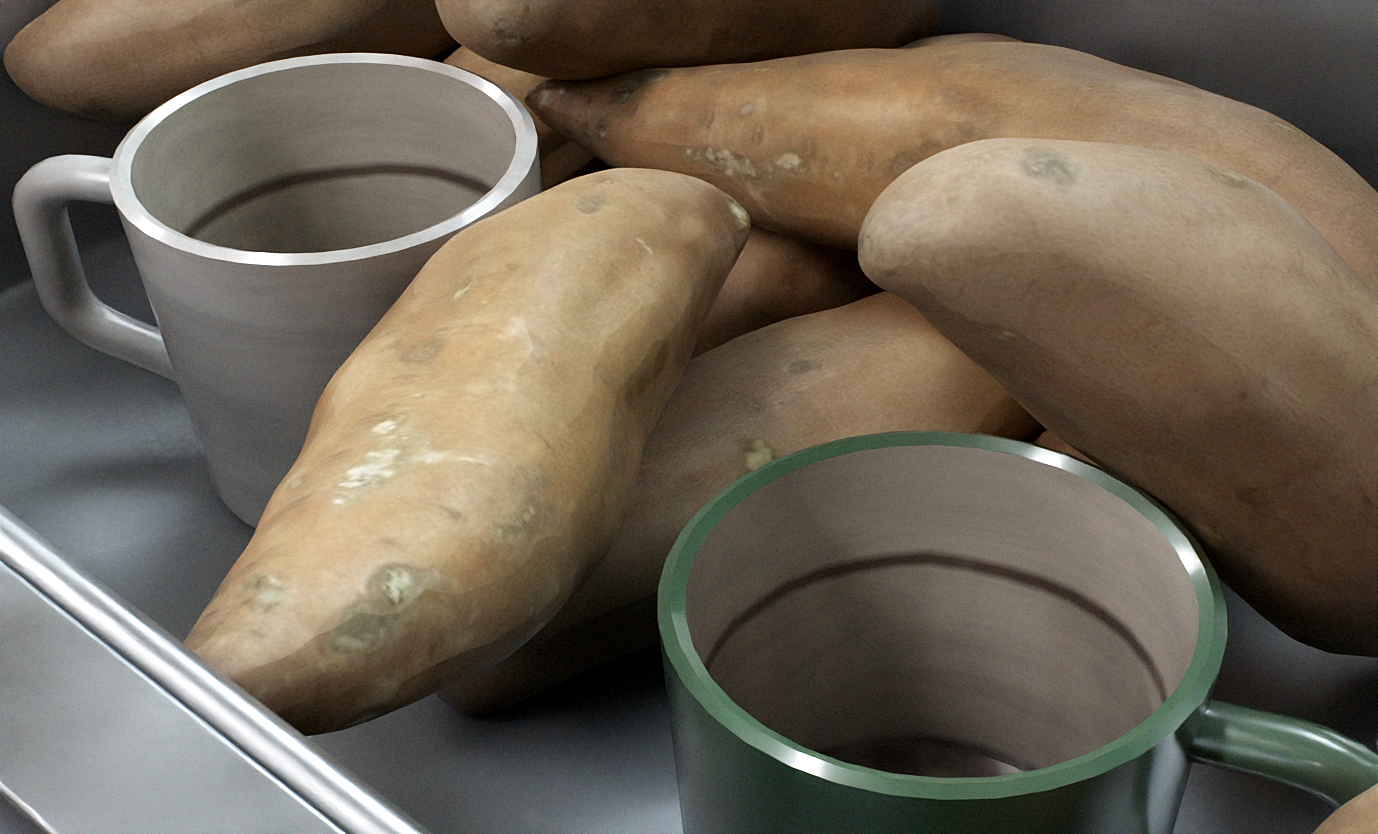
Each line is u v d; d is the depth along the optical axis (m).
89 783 0.211
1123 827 0.298
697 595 0.323
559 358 0.333
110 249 0.538
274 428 0.416
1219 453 0.303
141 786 0.211
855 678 0.378
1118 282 0.285
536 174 0.410
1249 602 0.349
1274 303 0.291
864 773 0.281
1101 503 0.329
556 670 0.396
